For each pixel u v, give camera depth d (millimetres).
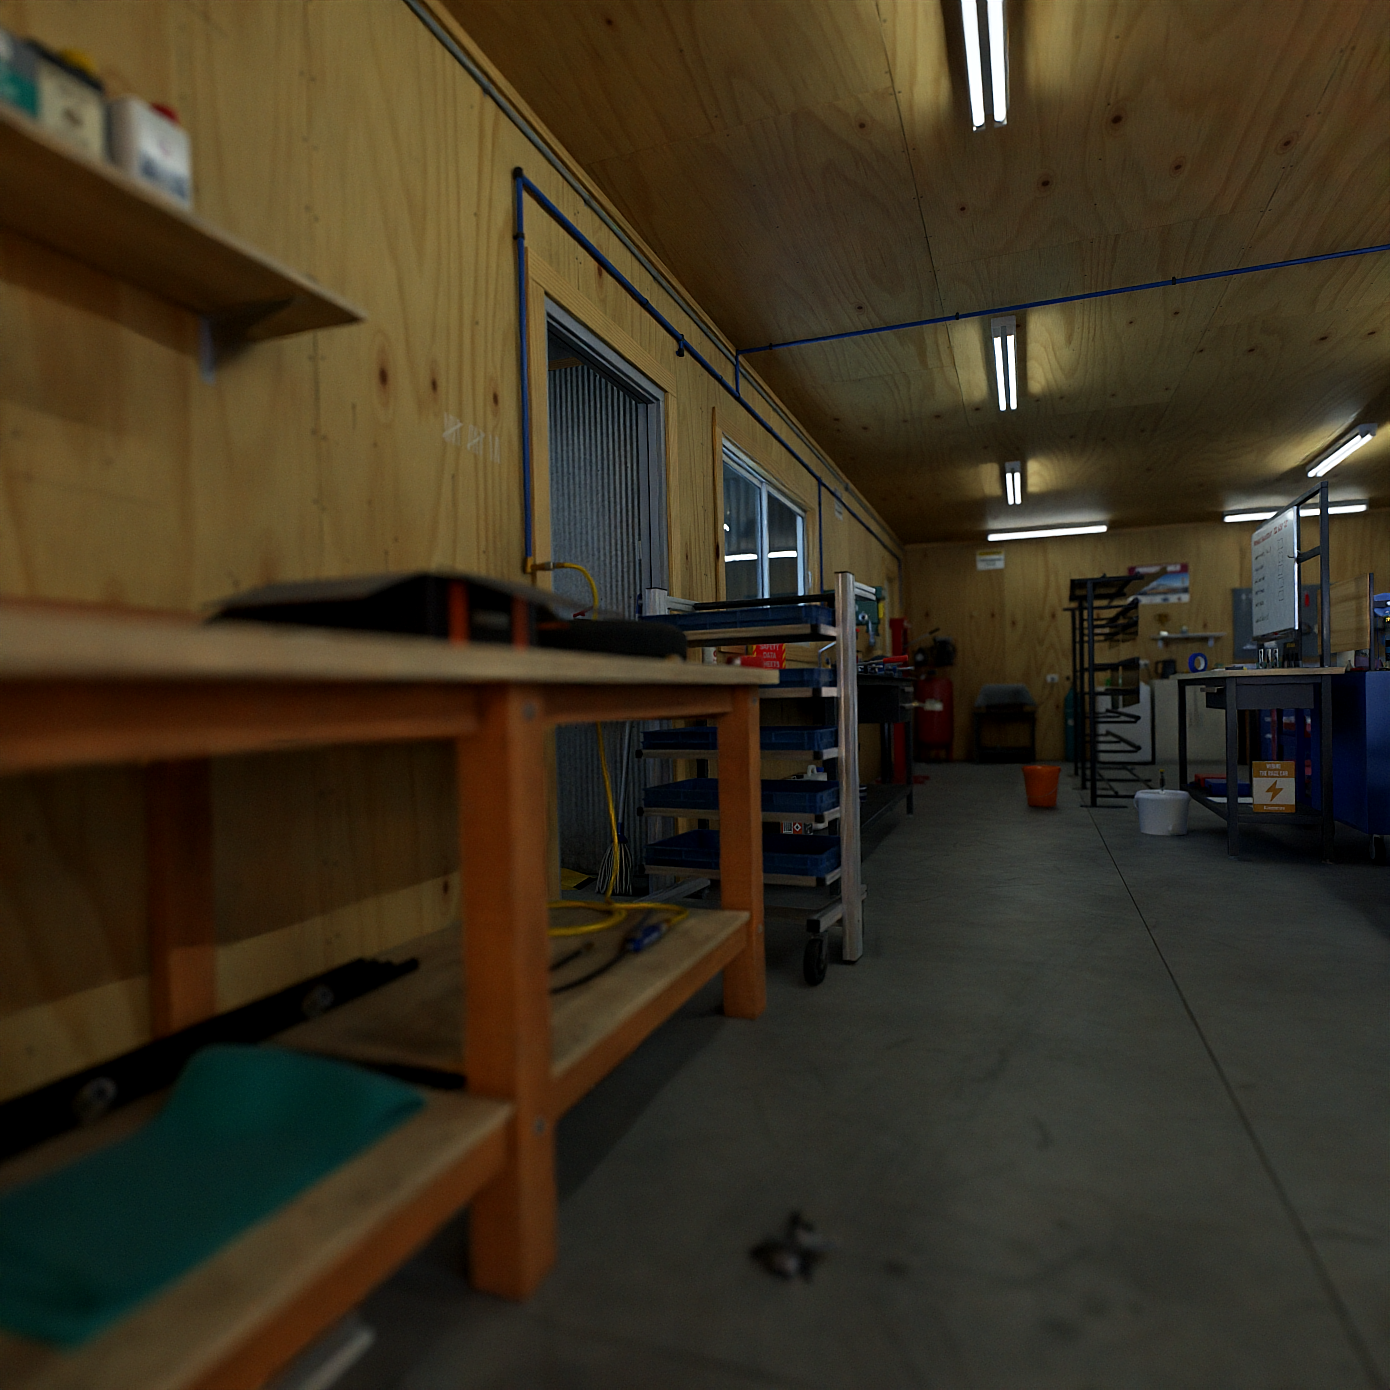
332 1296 932
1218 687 4347
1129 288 3940
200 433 1605
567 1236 1398
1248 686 4261
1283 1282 1254
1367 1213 1412
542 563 2593
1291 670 4129
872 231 3446
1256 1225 1387
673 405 3733
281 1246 923
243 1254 912
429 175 2243
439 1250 1370
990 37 2376
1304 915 3223
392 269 2104
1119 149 2959
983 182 3132
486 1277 1267
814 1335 1170
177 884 1482
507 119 2592
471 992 1267
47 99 1228
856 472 7203
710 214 3297
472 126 2424
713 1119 1772
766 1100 1850
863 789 5080
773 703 5192
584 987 1728
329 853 1881
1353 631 4221
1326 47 2510
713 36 2410
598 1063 1509
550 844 2711
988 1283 1265
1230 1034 2143
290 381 1804
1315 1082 1877
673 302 3806
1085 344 4631
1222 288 4016
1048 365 4919
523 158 2671
